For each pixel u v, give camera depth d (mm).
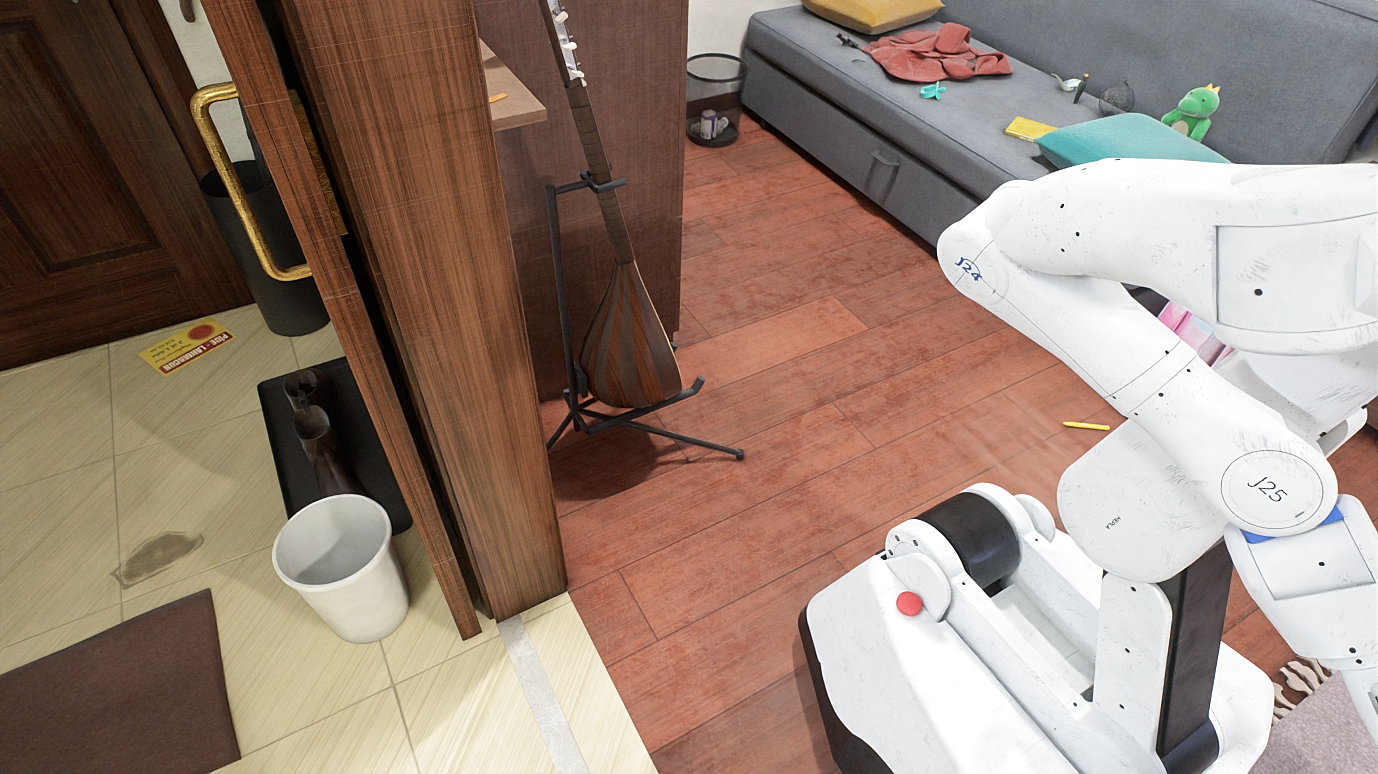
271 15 1162
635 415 1769
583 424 1740
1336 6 1935
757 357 2167
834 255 2538
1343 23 1927
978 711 1091
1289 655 1574
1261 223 453
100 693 1428
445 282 962
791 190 2826
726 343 2205
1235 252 474
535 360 1900
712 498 1809
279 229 1942
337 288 881
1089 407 2069
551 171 1572
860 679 1258
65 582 1597
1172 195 506
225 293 2184
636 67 1517
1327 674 1547
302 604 1580
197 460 1837
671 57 1542
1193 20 2218
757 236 2602
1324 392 660
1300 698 1509
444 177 870
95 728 1385
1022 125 2281
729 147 3046
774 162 2972
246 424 1923
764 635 1566
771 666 1519
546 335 1864
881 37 2743
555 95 1468
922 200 2491
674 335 2222
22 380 2006
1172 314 1864
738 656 1531
